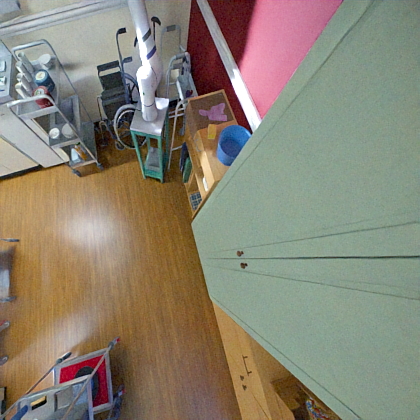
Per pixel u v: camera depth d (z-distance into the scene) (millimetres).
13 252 1837
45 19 1224
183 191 1929
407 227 216
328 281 345
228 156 867
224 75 1098
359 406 329
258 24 748
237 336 1013
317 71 287
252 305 703
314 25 533
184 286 1654
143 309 1618
